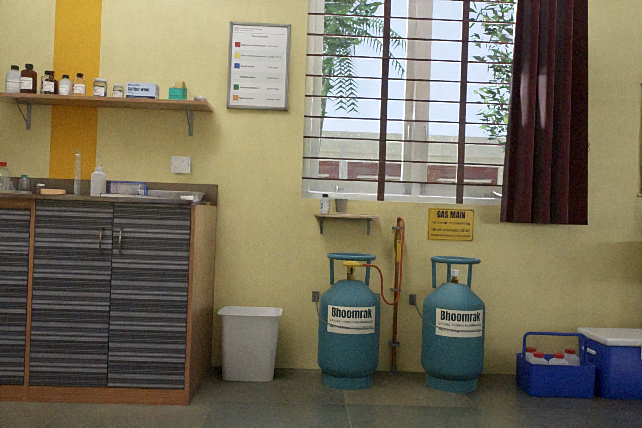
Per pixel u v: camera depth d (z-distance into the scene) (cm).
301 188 321.1
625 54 312.0
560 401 265.2
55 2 302.2
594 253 310.9
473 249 308.8
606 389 271.3
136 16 303.6
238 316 276.3
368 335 271.6
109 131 302.8
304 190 321.0
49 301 239.4
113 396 240.4
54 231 239.6
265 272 305.2
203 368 277.9
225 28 305.0
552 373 270.9
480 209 309.0
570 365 270.8
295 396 258.6
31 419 219.6
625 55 312.0
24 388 238.9
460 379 272.6
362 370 270.2
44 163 301.7
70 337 239.6
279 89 304.4
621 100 311.8
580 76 301.4
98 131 302.7
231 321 276.3
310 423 225.9
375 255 307.1
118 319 240.3
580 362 285.9
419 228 307.9
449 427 227.0
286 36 304.7
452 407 251.3
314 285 306.0
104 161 302.7
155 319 240.8
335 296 273.9
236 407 241.3
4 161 301.0
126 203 240.6
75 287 239.8
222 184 304.6
